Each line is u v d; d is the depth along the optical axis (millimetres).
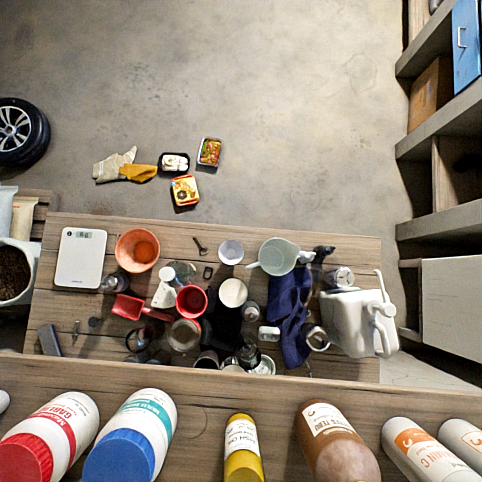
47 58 1872
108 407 480
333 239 934
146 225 941
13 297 1069
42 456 349
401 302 1649
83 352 885
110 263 924
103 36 1894
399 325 1631
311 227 1712
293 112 1816
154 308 903
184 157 1771
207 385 485
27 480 337
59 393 483
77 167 1766
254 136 1794
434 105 1556
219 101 1828
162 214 1724
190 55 1874
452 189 1408
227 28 1902
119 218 944
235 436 405
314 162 1769
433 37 1533
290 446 471
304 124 1805
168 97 1832
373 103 1825
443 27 1471
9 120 1710
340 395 482
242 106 1823
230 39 1890
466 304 1141
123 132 1798
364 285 914
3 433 475
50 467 356
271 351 885
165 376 487
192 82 1846
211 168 1764
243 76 1852
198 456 469
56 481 370
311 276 918
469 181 1413
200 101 1828
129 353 885
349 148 1782
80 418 428
